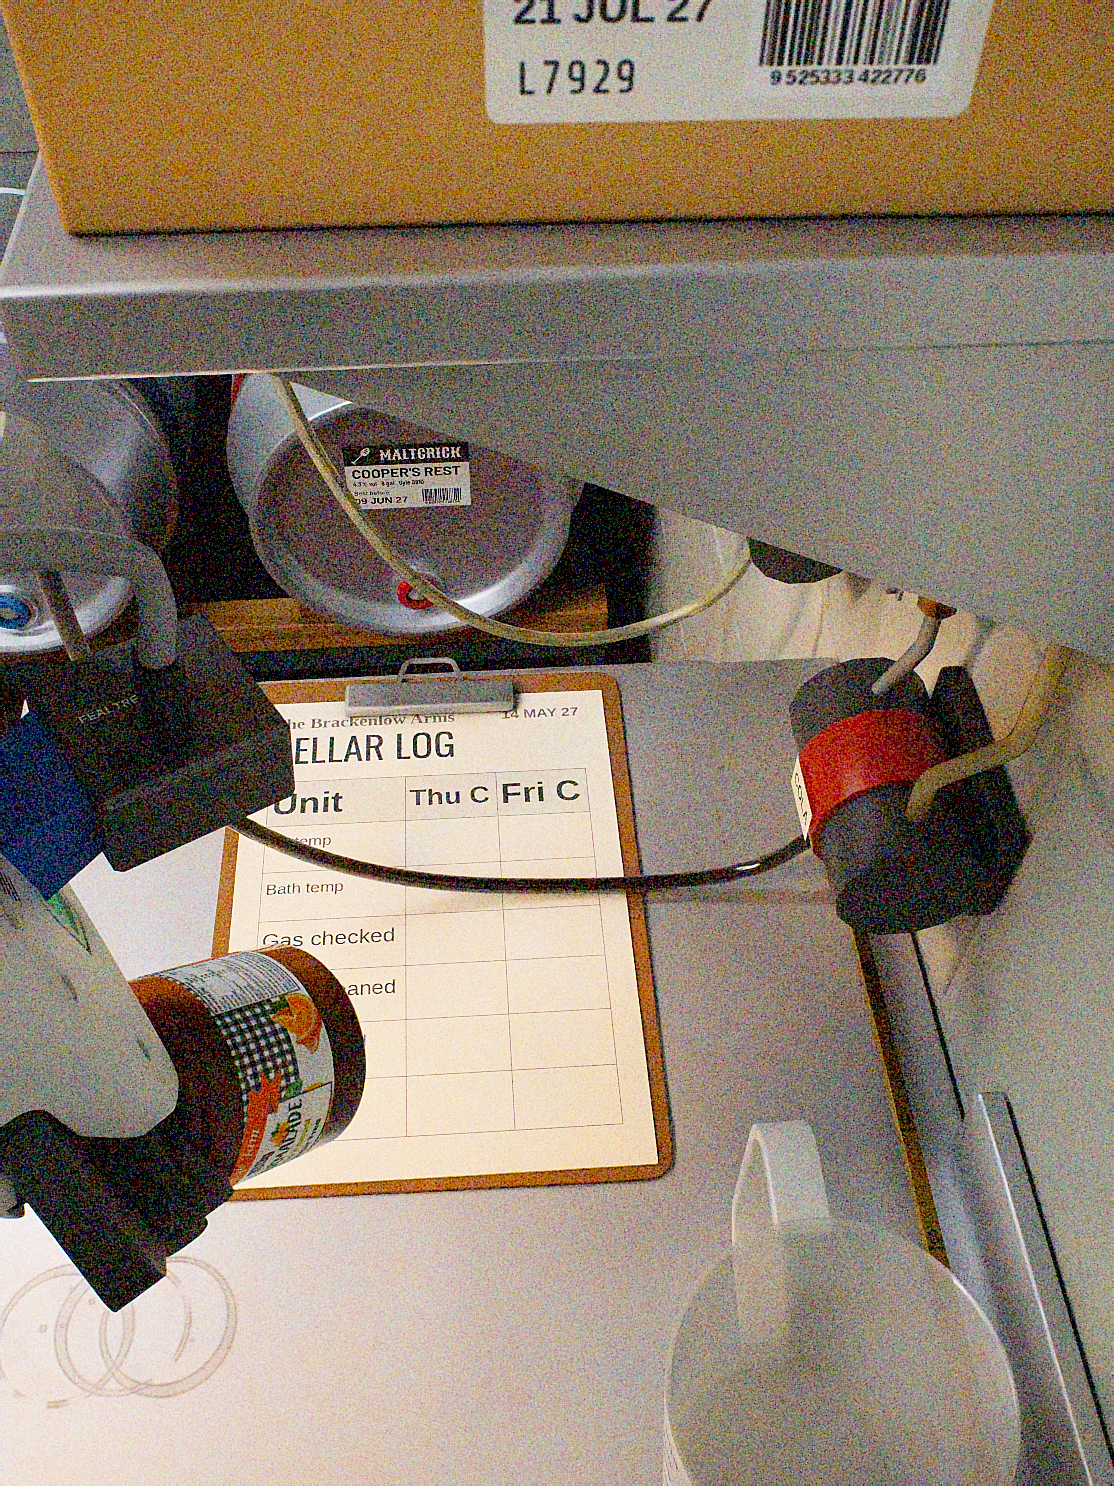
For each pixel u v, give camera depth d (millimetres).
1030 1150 592
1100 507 380
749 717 828
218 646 298
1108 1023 511
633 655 1954
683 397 341
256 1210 635
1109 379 346
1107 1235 519
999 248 313
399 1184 640
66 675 289
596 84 291
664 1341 600
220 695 289
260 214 310
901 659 611
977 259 311
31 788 276
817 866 760
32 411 1361
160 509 1521
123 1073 278
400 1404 582
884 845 576
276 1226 630
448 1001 700
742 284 311
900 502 373
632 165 306
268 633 1650
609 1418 580
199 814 285
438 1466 567
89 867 755
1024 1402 572
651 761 806
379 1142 652
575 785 789
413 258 308
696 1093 674
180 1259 619
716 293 312
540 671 850
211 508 2144
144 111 290
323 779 790
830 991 710
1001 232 318
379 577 1566
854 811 593
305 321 310
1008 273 313
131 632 1635
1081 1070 536
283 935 724
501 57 286
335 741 808
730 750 811
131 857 281
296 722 817
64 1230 272
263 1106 379
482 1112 662
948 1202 640
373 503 1481
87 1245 273
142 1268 276
